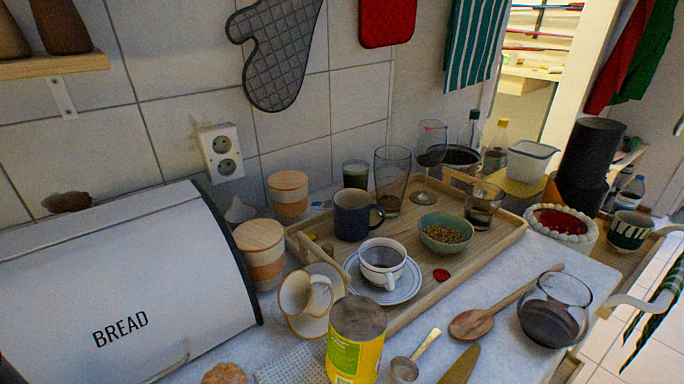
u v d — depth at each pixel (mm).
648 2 1585
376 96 894
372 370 421
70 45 415
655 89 2062
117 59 523
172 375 465
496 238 696
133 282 438
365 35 756
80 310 405
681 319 1556
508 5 1077
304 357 476
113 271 436
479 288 588
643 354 1411
